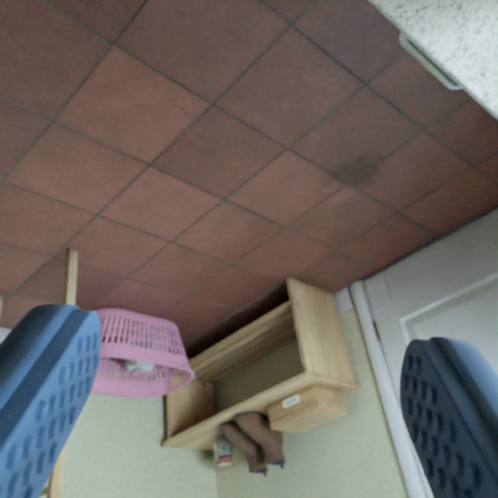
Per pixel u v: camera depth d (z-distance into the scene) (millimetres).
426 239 2289
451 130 1763
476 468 75
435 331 2186
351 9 1361
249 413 2385
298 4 1330
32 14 1274
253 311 2630
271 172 1809
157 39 1356
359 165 1840
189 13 1312
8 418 72
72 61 1379
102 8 1278
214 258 2196
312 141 1715
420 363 98
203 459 2818
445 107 1676
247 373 2871
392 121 1692
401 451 2127
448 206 2111
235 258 2217
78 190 1763
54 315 96
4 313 2331
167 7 1293
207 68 1441
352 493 2242
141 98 1494
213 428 2524
